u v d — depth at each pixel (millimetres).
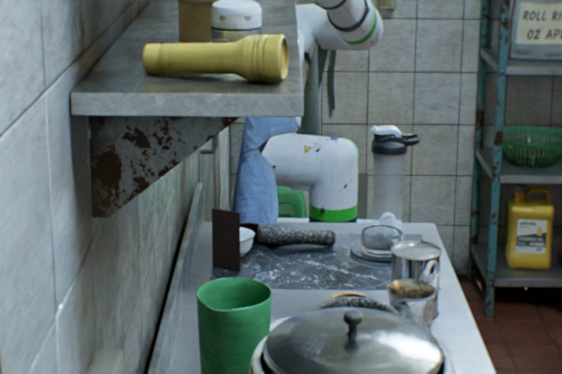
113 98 1085
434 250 2091
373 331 1478
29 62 919
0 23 823
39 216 960
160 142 1195
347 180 2797
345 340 1450
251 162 2484
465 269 4623
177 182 2229
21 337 895
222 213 2298
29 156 921
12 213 864
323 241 2443
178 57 1151
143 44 1354
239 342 1635
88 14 1197
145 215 1708
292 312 2112
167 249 2039
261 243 2440
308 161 2799
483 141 4488
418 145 4493
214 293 1729
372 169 4518
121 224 1451
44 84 982
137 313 1619
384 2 4238
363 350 1425
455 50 4396
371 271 2318
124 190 1208
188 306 2137
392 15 4363
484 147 4464
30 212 926
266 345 1468
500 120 4026
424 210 4561
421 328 1518
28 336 920
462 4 4351
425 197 4547
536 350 3931
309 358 1410
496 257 4403
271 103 1086
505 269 4277
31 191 929
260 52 1118
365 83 4430
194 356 1926
